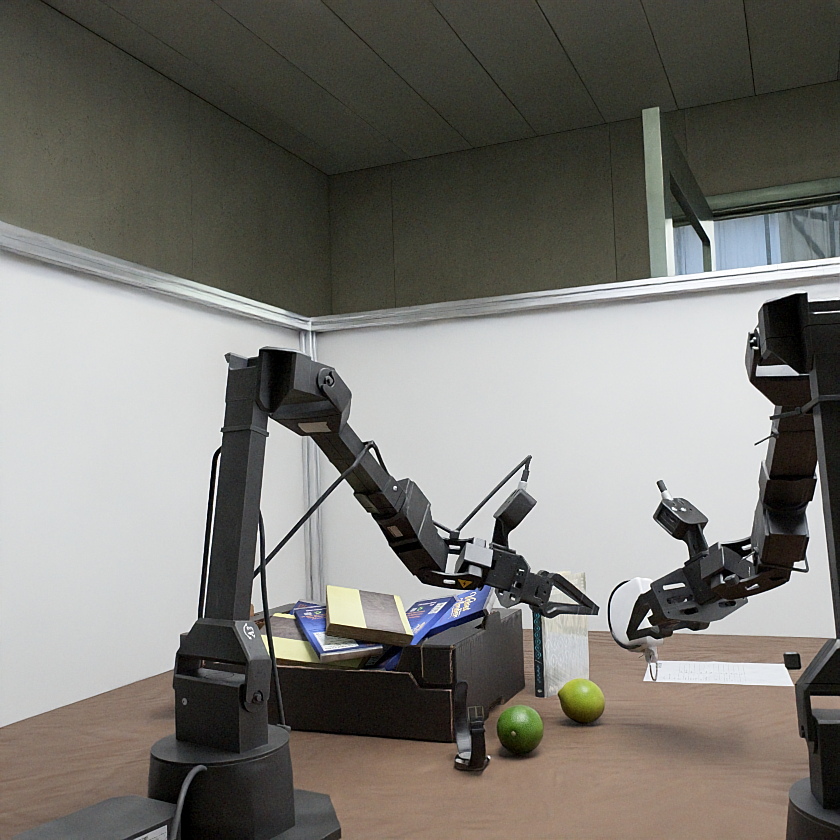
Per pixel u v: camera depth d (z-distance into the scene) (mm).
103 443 1410
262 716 793
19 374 1262
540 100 2957
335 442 947
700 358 1709
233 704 776
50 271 1327
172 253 2669
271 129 3118
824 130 2892
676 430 1719
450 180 3400
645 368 1747
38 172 2207
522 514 1077
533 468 1822
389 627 1149
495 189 3327
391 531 1034
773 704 1173
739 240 10404
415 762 987
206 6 2302
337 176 3594
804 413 676
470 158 3372
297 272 3342
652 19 2451
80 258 1345
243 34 2453
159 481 1531
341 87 2805
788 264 1630
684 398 1717
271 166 3215
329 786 920
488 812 833
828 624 1604
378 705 1087
